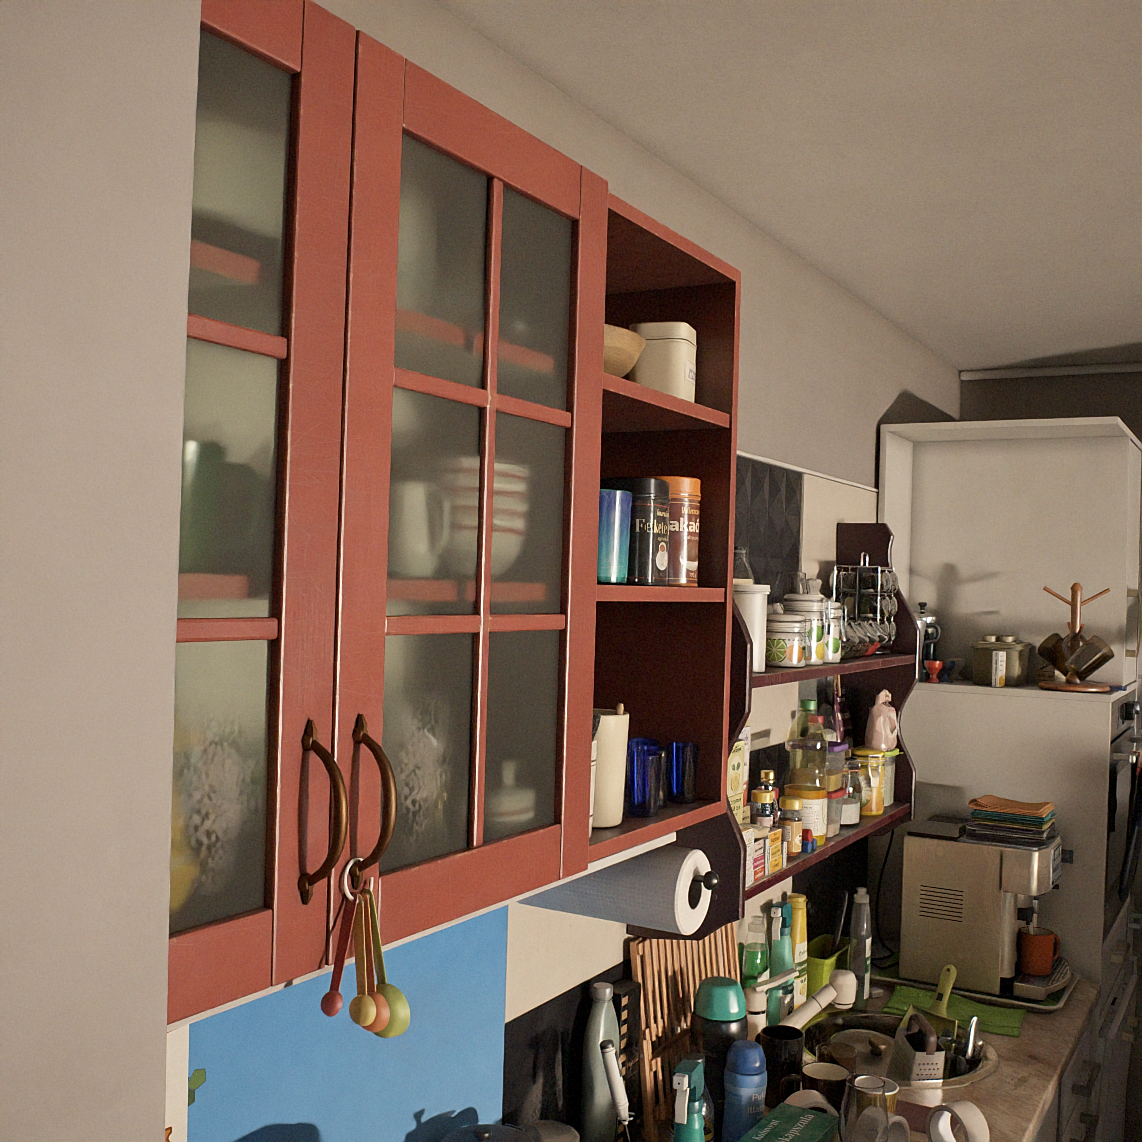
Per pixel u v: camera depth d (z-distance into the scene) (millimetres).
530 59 1742
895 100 1844
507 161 1120
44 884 383
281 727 884
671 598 1490
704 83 1808
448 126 1041
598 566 1412
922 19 1575
